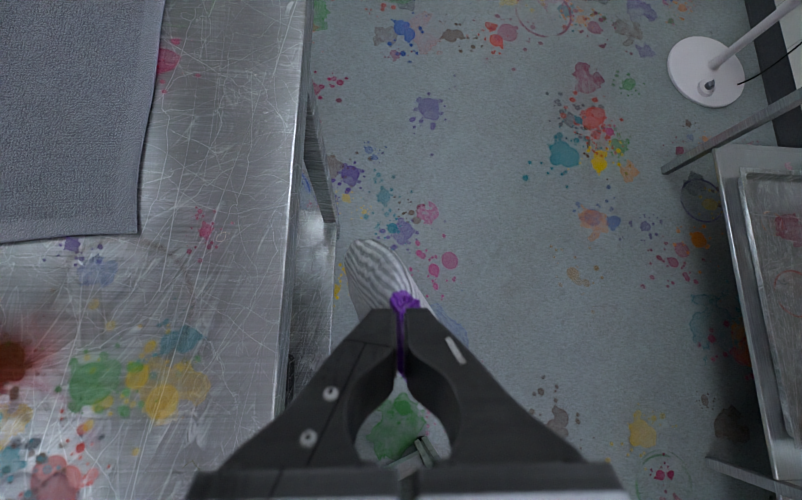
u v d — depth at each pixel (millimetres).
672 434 1223
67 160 322
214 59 361
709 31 1617
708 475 1206
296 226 370
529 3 1552
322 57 1398
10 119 325
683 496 1184
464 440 95
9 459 274
